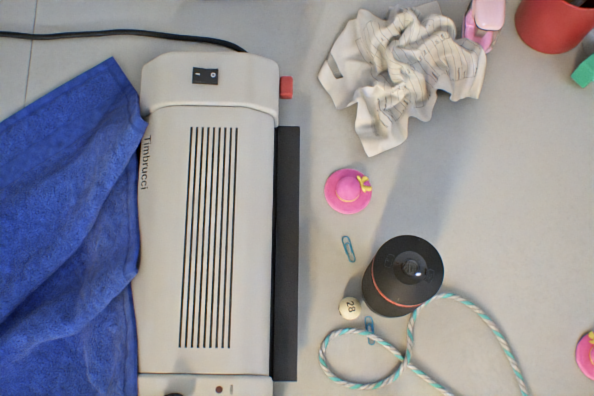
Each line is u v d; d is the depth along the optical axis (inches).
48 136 30.48
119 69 31.29
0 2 32.31
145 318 25.50
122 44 31.78
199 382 24.60
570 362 28.21
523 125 30.80
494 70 31.47
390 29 30.21
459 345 28.38
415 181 30.14
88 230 28.58
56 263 28.43
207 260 25.73
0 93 31.16
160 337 25.05
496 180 30.15
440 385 27.77
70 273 28.85
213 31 31.95
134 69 31.46
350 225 29.64
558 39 30.26
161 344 24.98
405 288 24.07
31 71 31.43
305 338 28.44
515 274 29.12
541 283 29.02
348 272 29.13
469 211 29.80
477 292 28.92
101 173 28.17
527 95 31.16
